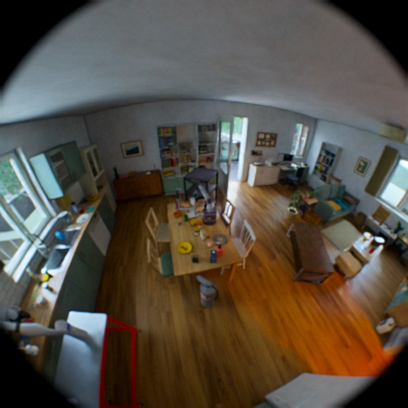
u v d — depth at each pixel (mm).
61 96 811
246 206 3943
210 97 2872
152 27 324
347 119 2156
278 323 1595
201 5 230
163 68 844
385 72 280
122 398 751
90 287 1628
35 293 896
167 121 3349
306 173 5072
